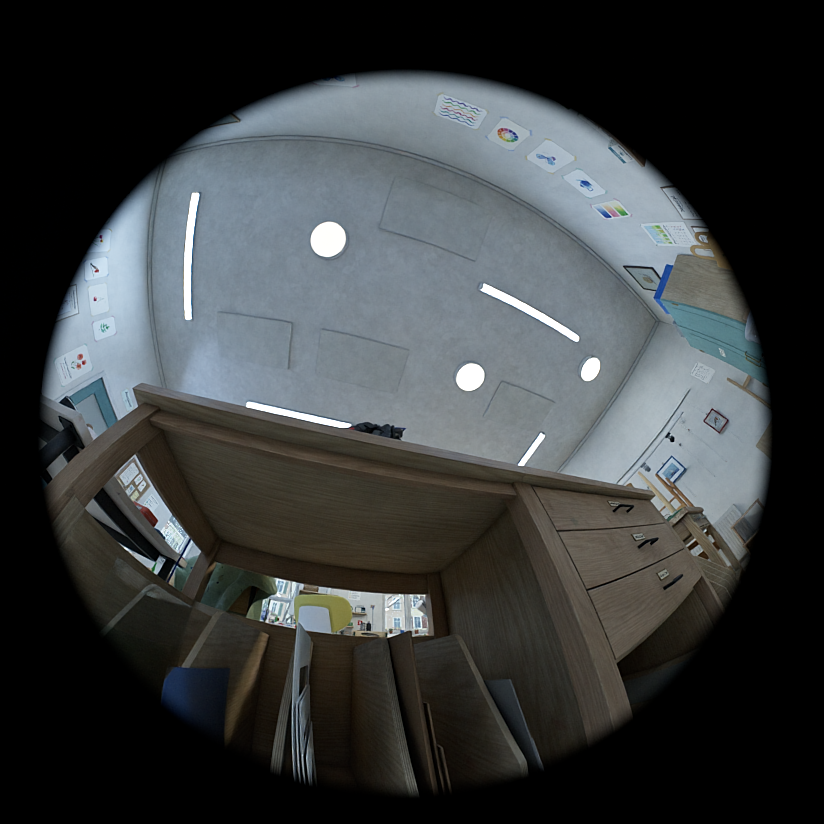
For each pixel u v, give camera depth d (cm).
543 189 109.1
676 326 119.5
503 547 56.5
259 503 54.0
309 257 172.5
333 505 54.6
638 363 237.2
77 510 14.1
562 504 50.0
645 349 224.6
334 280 188.8
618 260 145.8
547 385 267.5
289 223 149.5
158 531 47.2
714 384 126.2
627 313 202.1
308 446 42.9
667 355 190.0
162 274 147.0
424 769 9.5
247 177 111.3
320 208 145.1
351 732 31.3
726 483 103.7
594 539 41.7
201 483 49.1
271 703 33.0
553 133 49.8
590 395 277.9
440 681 30.9
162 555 51.5
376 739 17.7
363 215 153.5
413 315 214.9
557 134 49.1
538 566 37.2
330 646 53.7
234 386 245.4
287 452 39.6
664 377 195.8
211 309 186.1
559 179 88.3
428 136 88.9
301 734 10.8
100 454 20.0
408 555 74.1
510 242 169.1
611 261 156.3
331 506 54.8
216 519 59.9
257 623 51.2
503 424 302.4
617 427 267.2
